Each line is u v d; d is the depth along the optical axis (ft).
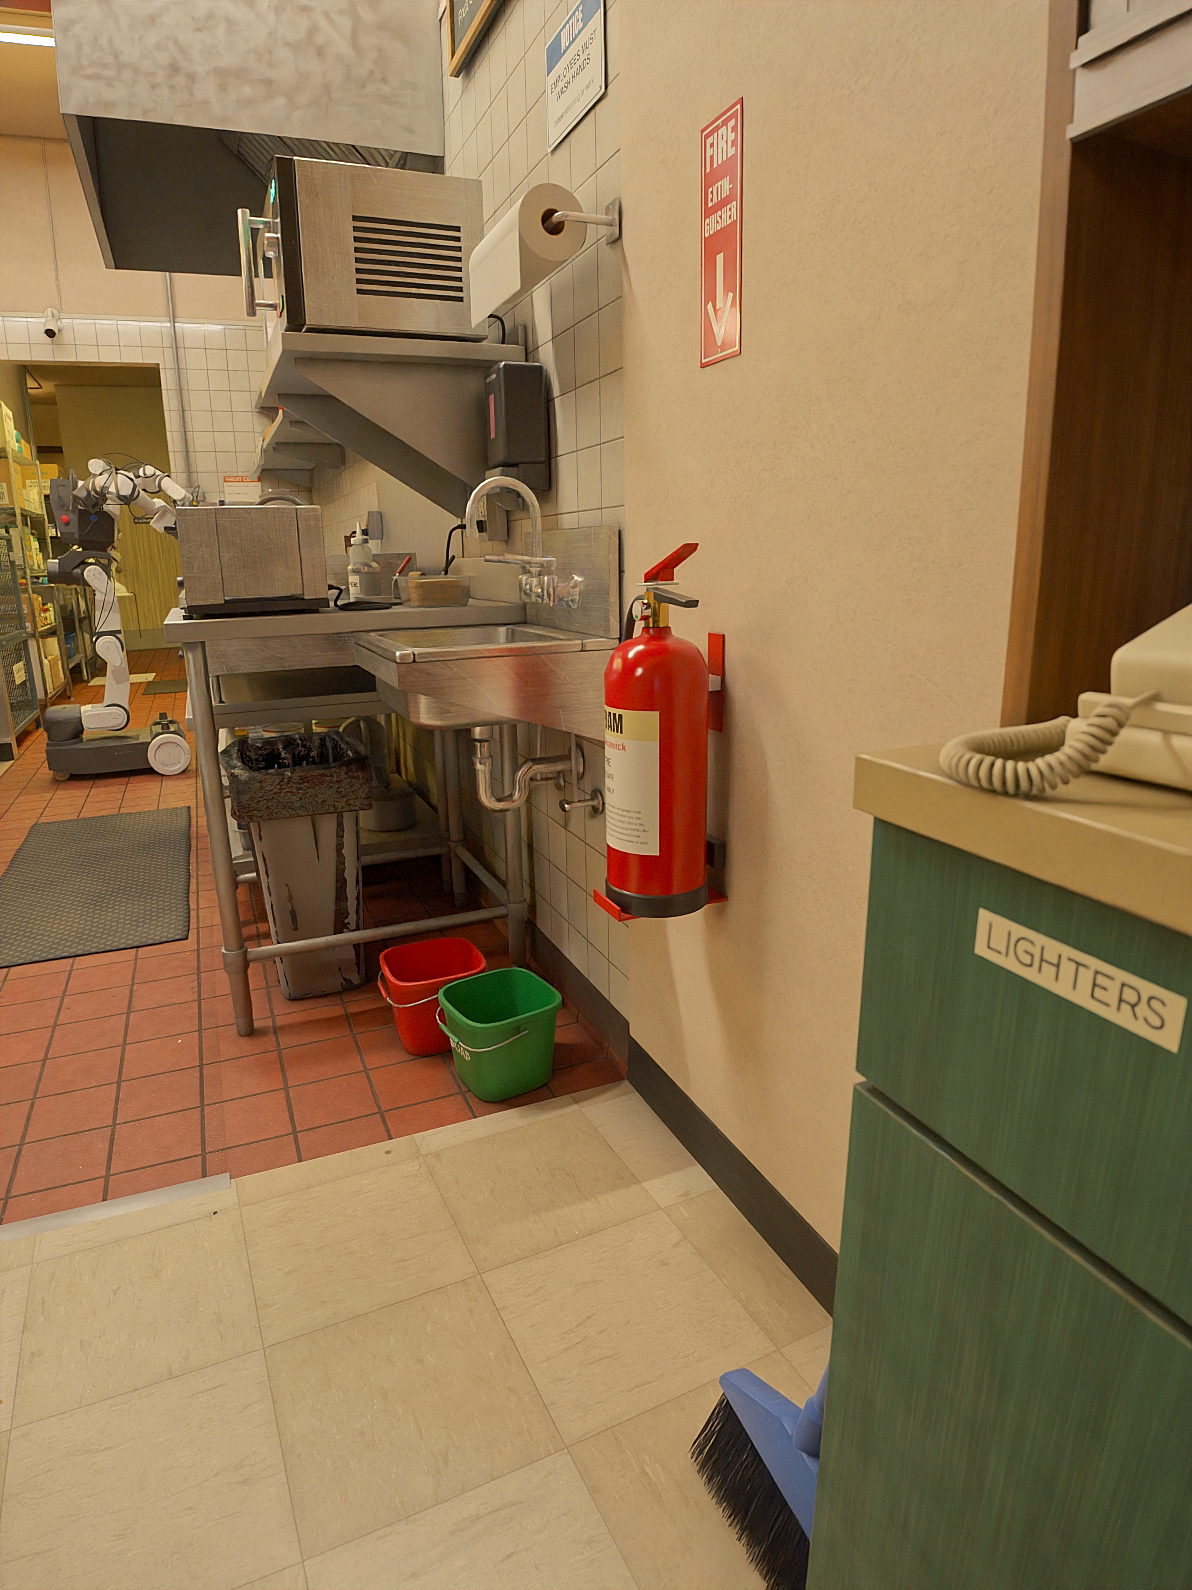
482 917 6.927
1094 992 1.162
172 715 20.208
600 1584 2.837
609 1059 6.023
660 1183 4.804
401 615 6.027
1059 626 1.546
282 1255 4.318
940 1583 1.582
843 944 3.565
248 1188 4.798
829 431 3.258
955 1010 1.408
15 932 8.183
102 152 9.040
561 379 5.440
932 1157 1.494
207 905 8.859
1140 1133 1.120
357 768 6.525
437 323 5.674
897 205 2.798
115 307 14.841
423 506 8.929
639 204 4.302
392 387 5.820
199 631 5.551
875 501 3.087
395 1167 4.967
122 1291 4.081
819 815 3.610
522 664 4.900
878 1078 1.605
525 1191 4.762
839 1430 1.848
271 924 6.714
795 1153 4.069
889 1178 1.607
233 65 6.292
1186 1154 1.063
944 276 2.670
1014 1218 1.336
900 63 2.691
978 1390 1.444
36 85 12.196
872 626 3.185
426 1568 2.892
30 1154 5.066
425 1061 6.036
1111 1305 1.185
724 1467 3.056
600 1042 6.143
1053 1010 1.230
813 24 3.016
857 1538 1.826
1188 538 1.632
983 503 2.660
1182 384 1.535
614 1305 4.001
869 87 2.826
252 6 6.240
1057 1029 1.227
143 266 9.454
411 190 5.420
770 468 3.619
